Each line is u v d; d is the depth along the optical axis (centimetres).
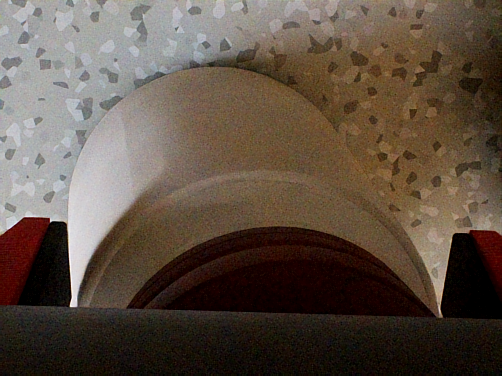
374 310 8.0
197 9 17.8
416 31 18.3
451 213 19.3
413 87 18.6
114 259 10.5
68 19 17.6
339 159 12.4
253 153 11.1
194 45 17.9
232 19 17.9
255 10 17.9
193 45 17.9
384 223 10.7
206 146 11.7
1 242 9.7
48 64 17.8
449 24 18.3
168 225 10.3
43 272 9.3
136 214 10.4
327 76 18.3
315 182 10.5
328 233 9.5
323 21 18.1
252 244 8.8
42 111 18.0
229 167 10.6
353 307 8.0
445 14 18.2
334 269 8.1
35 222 10.2
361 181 11.8
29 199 18.4
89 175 14.9
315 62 18.2
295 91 17.9
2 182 18.2
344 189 10.5
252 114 13.4
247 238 9.0
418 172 19.0
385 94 18.5
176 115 14.0
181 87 16.1
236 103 14.2
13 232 9.9
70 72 17.8
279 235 9.0
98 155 15.3
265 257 8.2
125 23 17.7
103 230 11.2
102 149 15.3
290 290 7.9
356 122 18.6
